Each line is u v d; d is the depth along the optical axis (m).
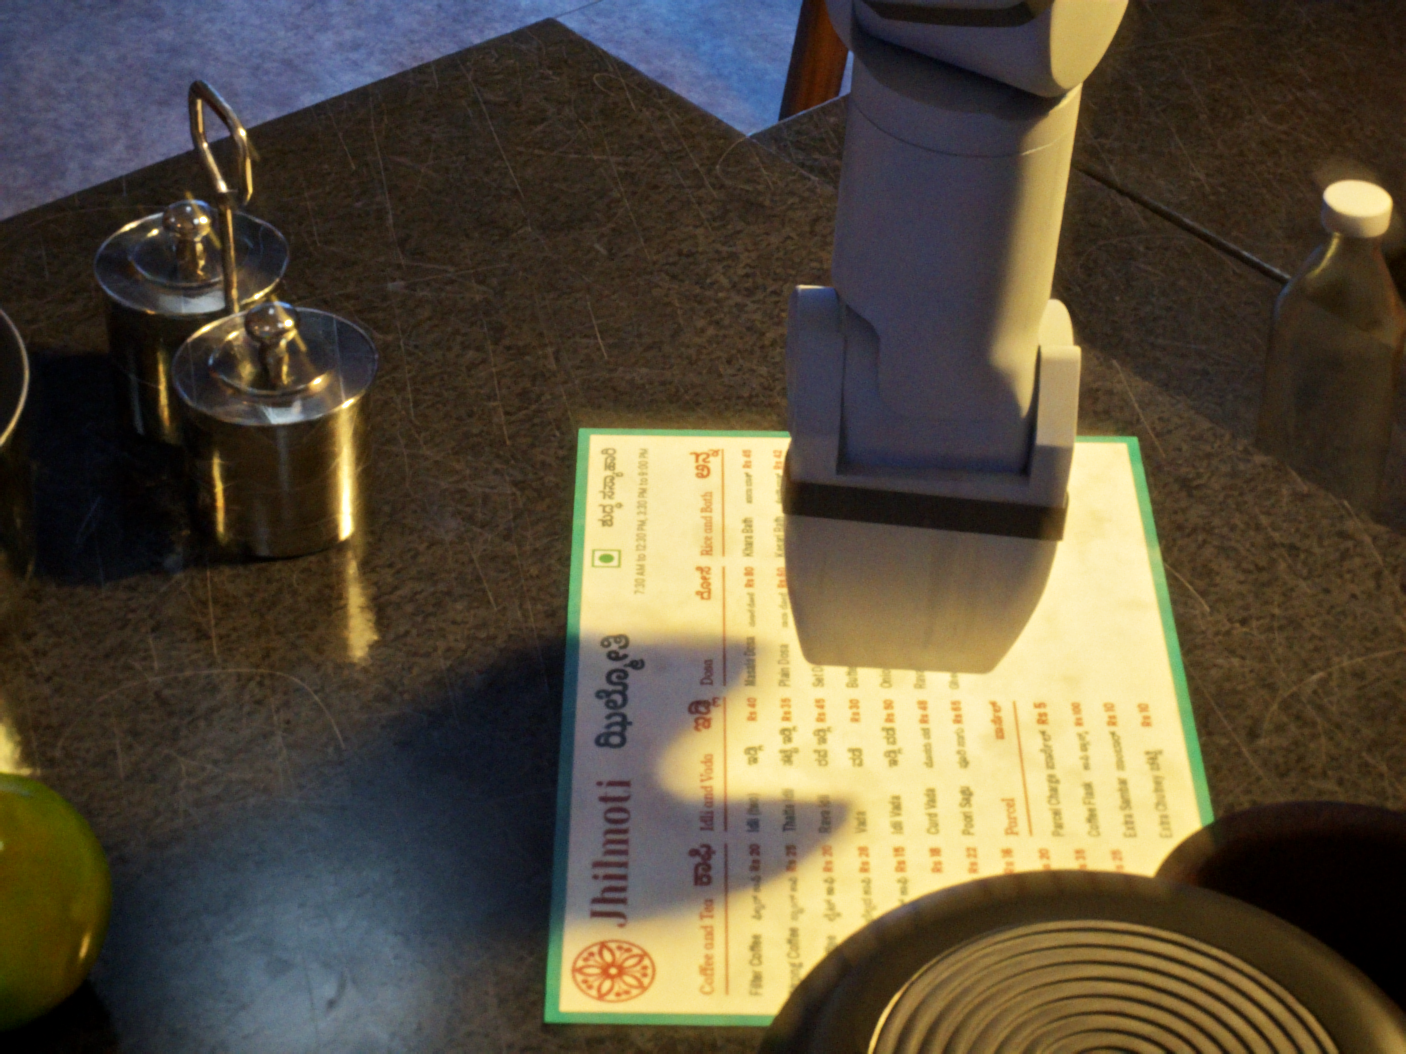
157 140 2.797
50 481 1.142
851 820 0.994
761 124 2.838
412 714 1.036
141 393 1.154
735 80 2.907
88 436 1.166
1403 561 1.114
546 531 1.121
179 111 2.842
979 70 0.854
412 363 1.210
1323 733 1.035
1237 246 1.834
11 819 0.886
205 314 1.128
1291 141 1.939
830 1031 0.534
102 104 2.850
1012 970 0.546
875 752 1.022
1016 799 1.004
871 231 0.890
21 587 1.066
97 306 1.241
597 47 1.430
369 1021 0.919
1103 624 1.080
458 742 1.024
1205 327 1.760
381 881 0.969
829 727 1.032
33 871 0.880
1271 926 0.558
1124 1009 0.539
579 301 1.250
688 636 1.071
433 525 1.123
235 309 1.126
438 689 1.047
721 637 1.071
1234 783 1.013
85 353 1.213
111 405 1.183
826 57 2.746
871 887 0.969
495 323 1.235
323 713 1.035
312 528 1.101
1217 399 1.700
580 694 1.044
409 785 1.006
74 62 2.917
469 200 1.314
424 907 0.960
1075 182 1.893
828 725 1.033
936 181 0.869
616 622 1.077
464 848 0.982
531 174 1.333
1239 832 0.742
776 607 1.085
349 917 0.956
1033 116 0.862
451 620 1.078
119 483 1.142
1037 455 0.915
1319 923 0.768
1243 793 1.009
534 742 1.025
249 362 1.095
